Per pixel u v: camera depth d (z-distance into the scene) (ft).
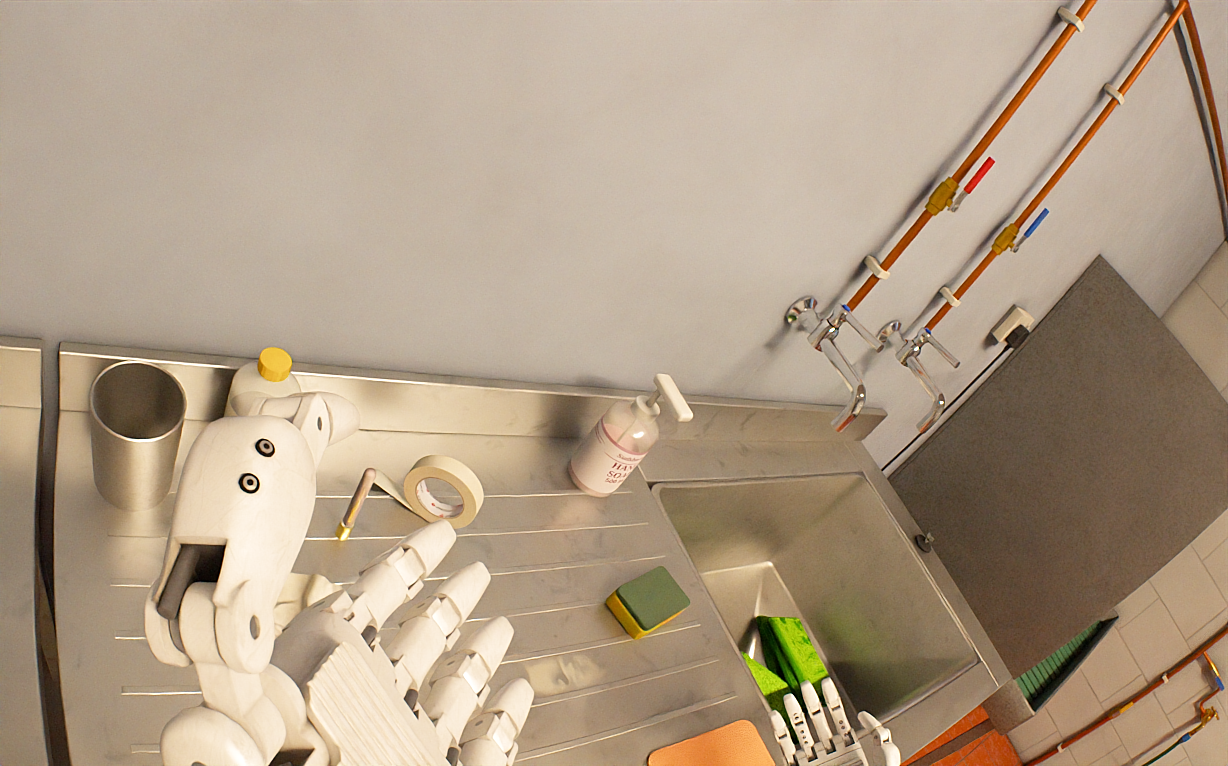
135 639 1.731
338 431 0.508
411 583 0.686
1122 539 4.515
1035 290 4.761
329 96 1.834
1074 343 5.003
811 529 5.082
